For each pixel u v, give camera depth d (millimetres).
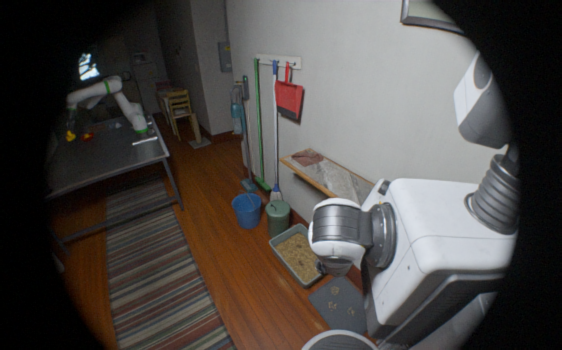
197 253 1831
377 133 1022
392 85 869
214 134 3543
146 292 1512
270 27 1365
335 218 330
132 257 1763
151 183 2683
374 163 1100
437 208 279
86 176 1577
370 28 840
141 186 2629
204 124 3703
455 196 299
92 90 1598
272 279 1640
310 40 1138
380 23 795
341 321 1373
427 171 877
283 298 1517
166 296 1498
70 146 2108
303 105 1397
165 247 1868
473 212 265
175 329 1311
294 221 2073
